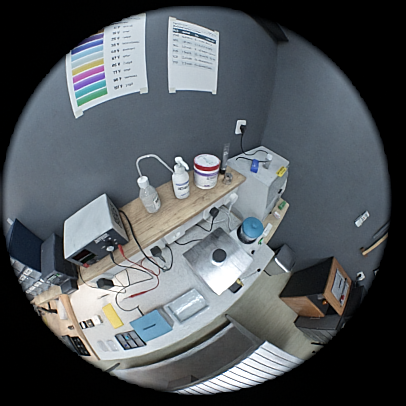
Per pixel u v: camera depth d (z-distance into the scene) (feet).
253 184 1.846
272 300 3.013
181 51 0.486
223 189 1.552
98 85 0.379
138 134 0.957
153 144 1.144
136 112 0.789
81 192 0.838
